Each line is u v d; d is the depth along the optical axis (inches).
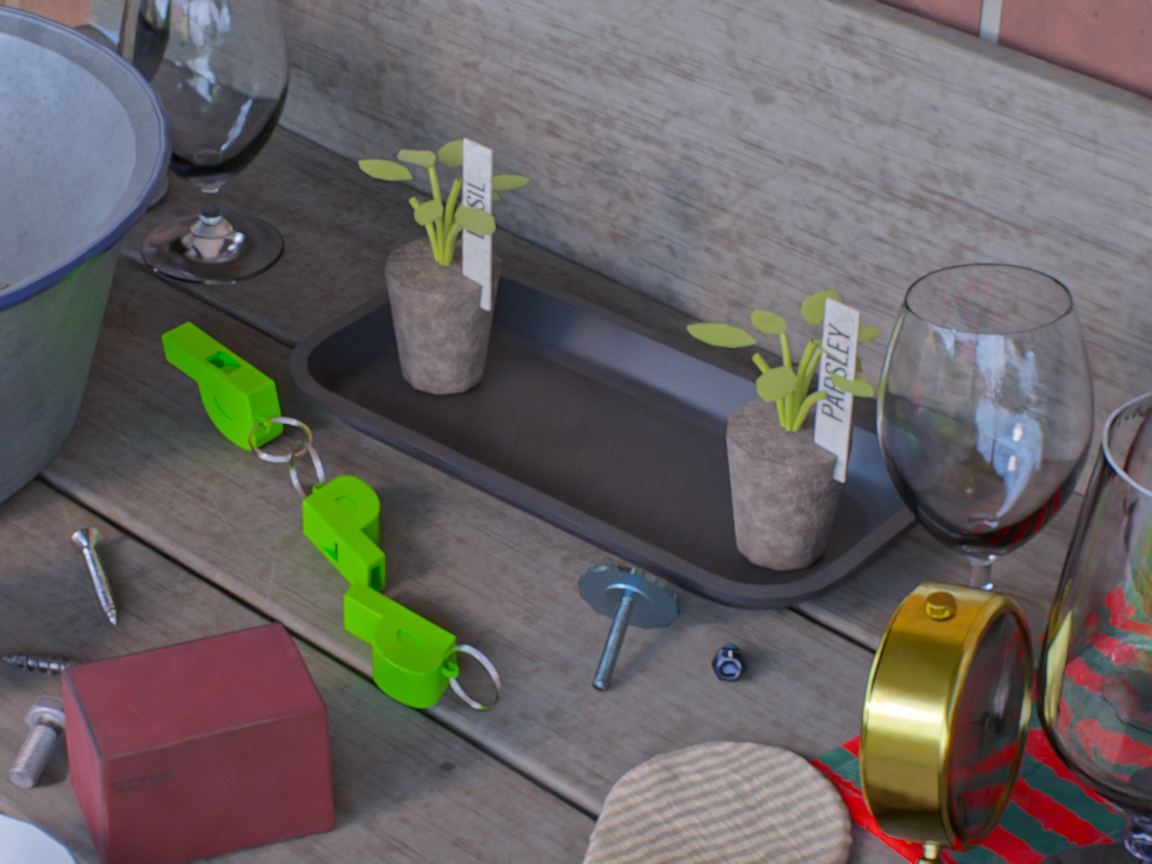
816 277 45.25
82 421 44.65
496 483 41.63
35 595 40.74
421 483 43.19
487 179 42.94
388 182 51.43
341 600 40.65
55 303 40.21
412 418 44.59
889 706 34.02
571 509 41.06
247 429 43.67
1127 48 41.03
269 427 43.49
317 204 50.72
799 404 40.18
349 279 48.45
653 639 39.89
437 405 44.91
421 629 39.07
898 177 43.23
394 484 43.16
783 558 40.88
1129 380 41.62
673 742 37.96
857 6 42.67
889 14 42.43
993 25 42.56
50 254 46.13
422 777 37.34
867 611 40.45
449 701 38.70
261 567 41.33
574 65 47.26
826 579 39.62
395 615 39.34
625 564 41.41
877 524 42.07
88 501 42.96
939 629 34.21
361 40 50.86
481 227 42.71
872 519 42.22
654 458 43.64
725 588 39.43
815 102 43.82
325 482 43.21
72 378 42.35
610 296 47.97
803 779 36.87
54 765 37.54
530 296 46.51
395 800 36.95
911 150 42.83
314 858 36.00
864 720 34.29
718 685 39.01
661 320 47.31
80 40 45.46
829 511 40.70
